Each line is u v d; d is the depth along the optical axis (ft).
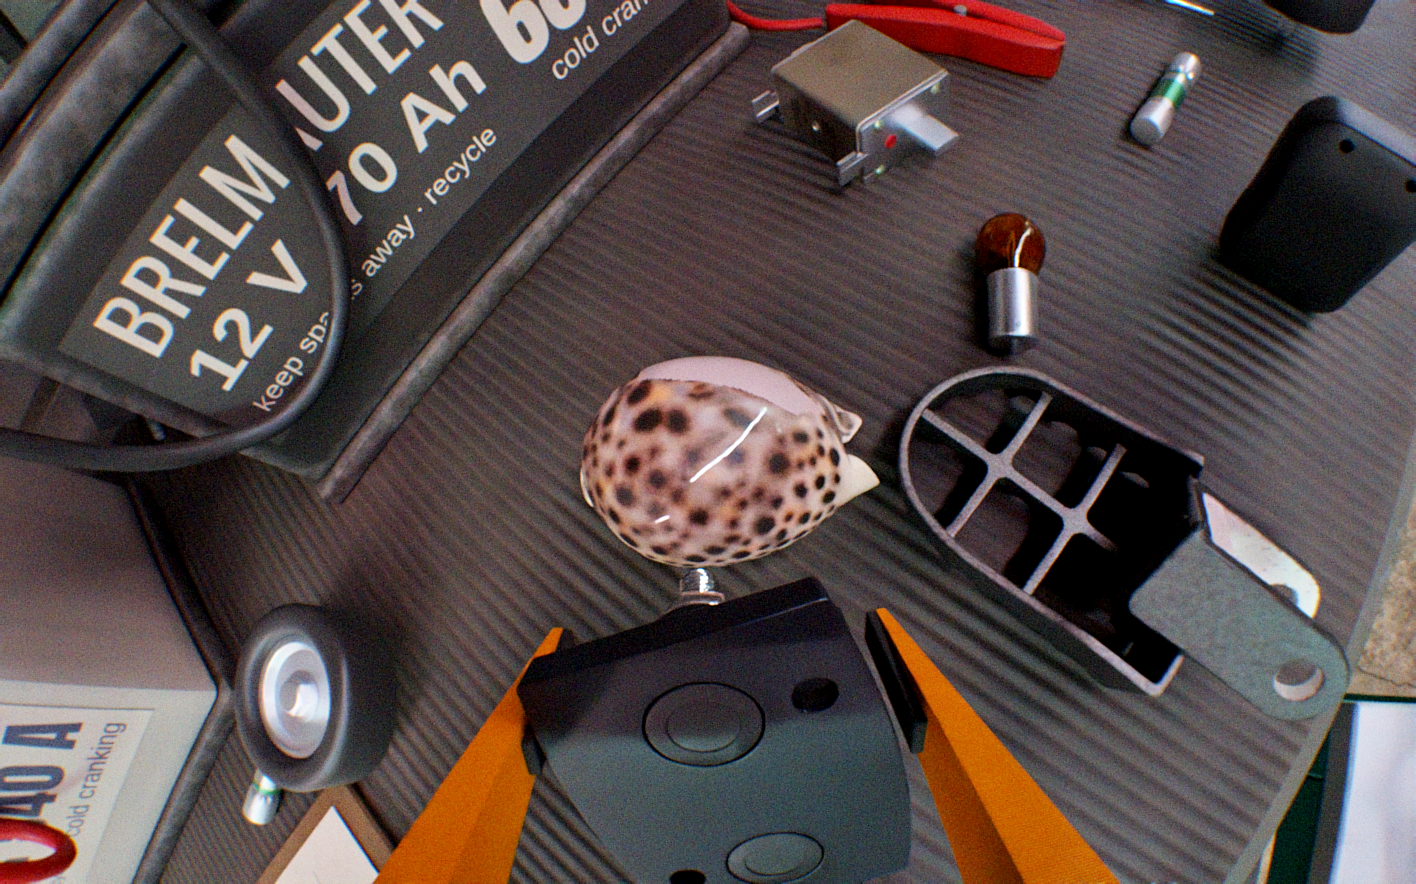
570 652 0.270
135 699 0.538
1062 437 0.537
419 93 0.526
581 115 0.700
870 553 0.553
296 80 0.427
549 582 0.629
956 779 0.226
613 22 0.641
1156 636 0.388
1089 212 0.600
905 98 0.600
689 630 0.255
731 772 0.278
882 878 0.454
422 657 0.640
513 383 0.726
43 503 0.635
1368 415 0.443
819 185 0.703
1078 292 0.576
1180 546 0.347
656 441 0.475
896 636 0.330
